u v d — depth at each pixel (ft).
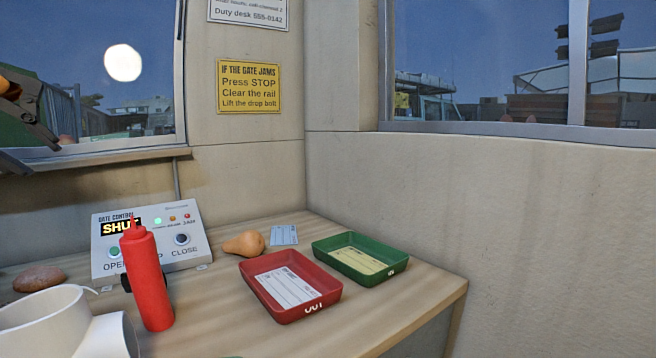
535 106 7.073
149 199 2.301
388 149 2.186
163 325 1.186
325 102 2.788
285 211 3.243
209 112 2.524
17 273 1.518
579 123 1.267
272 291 1.606
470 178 1.653
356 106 2.418
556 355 1.254
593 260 1.102
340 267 1.827
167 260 1.773
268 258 1.901
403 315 1.403
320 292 1.615
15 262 1.634
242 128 2.761
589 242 1.116
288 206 3.257
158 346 1.075
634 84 19.644
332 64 2.609
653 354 0.938
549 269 1.297
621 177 0.975
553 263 1.278
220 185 2.719
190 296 1.524
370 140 2.337
